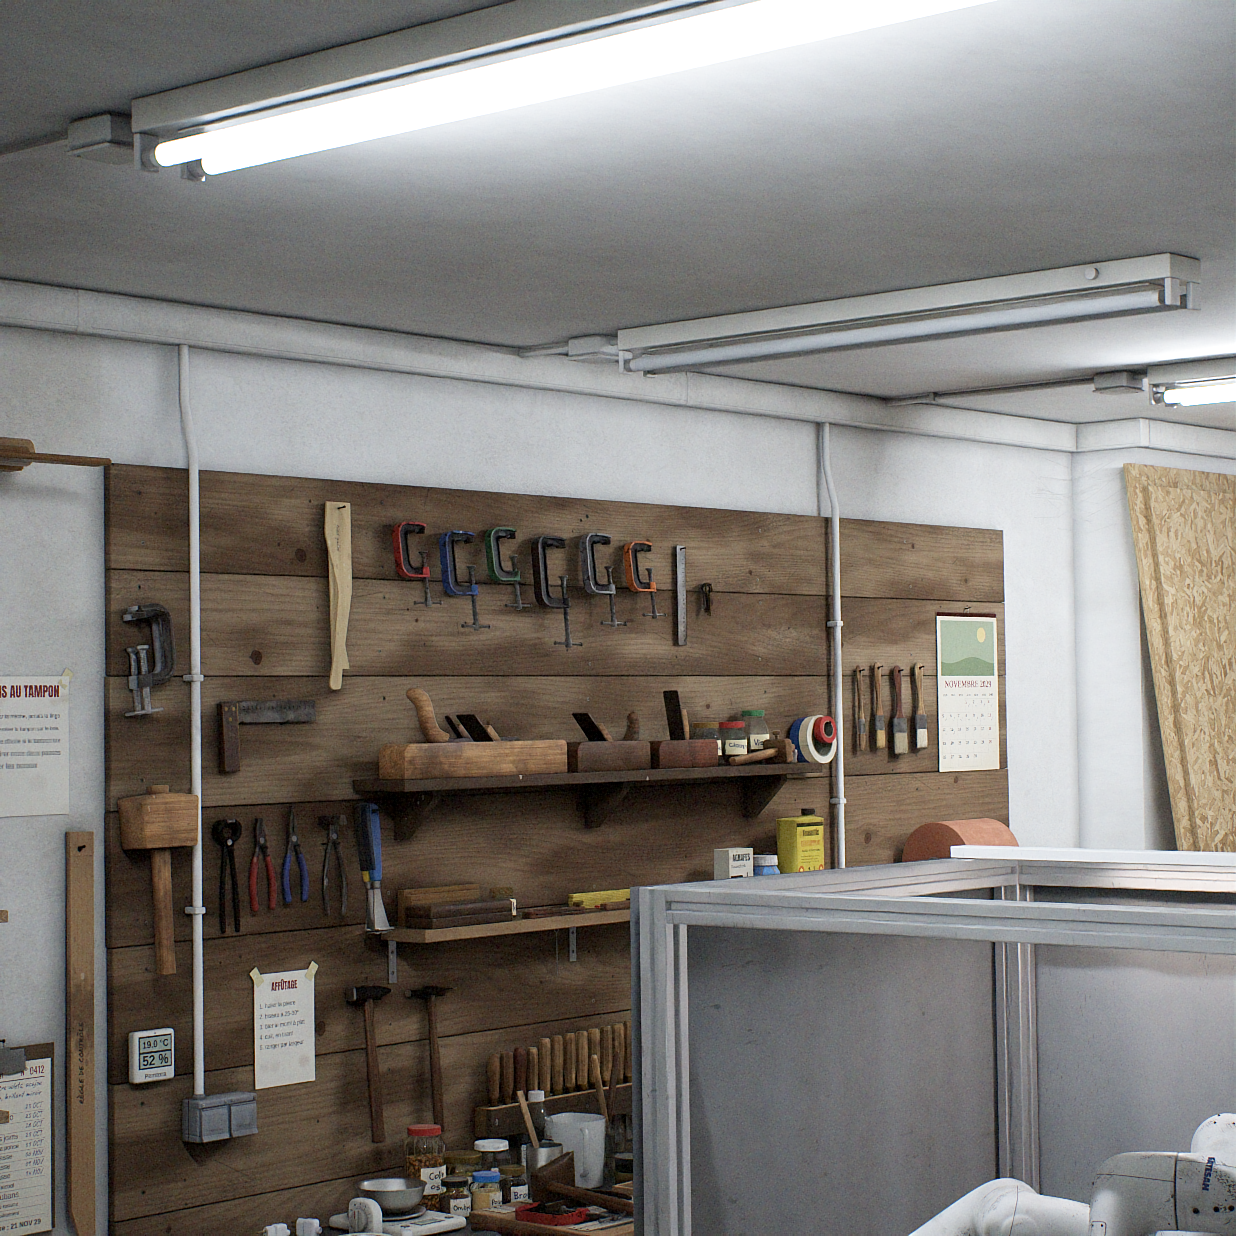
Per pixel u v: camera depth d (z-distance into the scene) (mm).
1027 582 6963
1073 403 6620
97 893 4644
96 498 4674
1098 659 7082
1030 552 6980
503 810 5397
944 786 6599
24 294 4520
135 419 4746
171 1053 4696
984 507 6821
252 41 2937
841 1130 3353
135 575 4707
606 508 5673
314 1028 4988
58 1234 4555
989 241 4279
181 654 4779
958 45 3001
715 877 5817
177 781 4762
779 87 3192
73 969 4571
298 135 3031
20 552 4547
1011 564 6908
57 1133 4561
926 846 6358
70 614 4622
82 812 4626
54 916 4573
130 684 4673
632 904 3069
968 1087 3579
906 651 6498
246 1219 4844
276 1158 4905
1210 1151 2723
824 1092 3334
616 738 5671
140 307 4709
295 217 3984
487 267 4459
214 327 4837
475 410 5409
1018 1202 2906
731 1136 3182
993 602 6814
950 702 6625
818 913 2899
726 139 3481
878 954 3433
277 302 4806
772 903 2930
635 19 2702
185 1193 4740
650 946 3048
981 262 4481
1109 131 3466
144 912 4693
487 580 5387
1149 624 6903
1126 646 7027
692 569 5885
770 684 6083
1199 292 4475
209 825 4813
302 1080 4957
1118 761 7036
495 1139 5259
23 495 4556
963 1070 3573
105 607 4675
